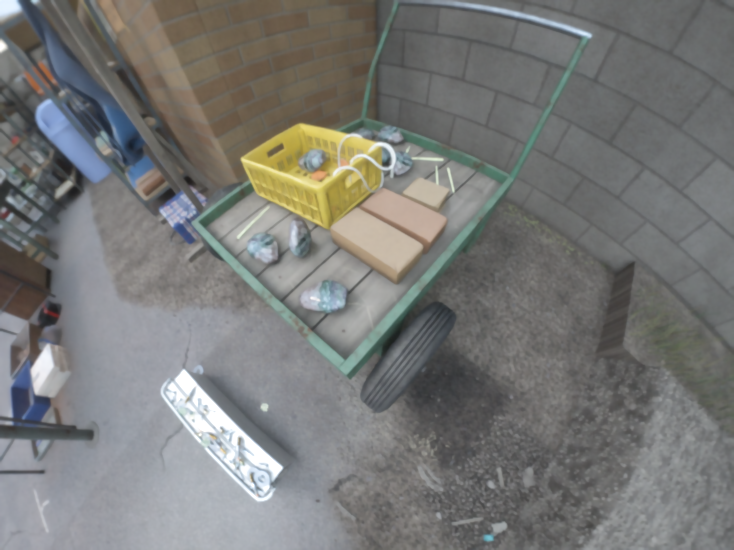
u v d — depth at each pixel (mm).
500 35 622
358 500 717
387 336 594
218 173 1141
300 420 835
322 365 921
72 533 571
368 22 824
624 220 825
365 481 746
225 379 907
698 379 614
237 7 473
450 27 705
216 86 649
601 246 1009
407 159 801
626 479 430
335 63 913
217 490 723
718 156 362
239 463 632
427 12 693
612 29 362
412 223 632
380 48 740
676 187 552
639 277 854
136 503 676
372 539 657
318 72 896
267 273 662
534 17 416
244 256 696
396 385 534
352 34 834
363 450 787
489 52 709
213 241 681
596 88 550
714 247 533
